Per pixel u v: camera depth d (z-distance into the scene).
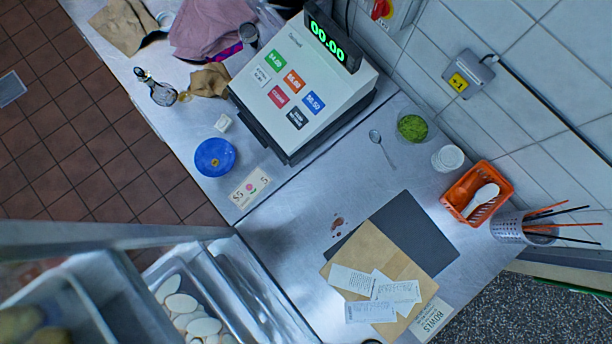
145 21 0.968
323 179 0.887
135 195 1.753
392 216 0.858
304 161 0.899
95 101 1.876
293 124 0.776
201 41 0.961
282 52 0.792
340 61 0.743
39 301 0.318
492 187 0.838
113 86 1.895
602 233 0.675
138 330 0.318
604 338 1.573
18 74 1.919
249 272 0.822
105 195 1.755
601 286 0.800
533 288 1.626
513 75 0.578
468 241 0.847
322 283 0.828
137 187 1.762
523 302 1.612
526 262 1.038
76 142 1.822
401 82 0.924
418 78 0.842
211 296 0.570
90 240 0.296
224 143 0.900
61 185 1.770
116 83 1.899
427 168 0.890
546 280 1.002
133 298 0.325
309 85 0.774
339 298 0.820
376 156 0.899
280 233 0.857
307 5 0.707
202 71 0.907
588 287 0.855
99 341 0.314
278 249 0.848
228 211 0.871
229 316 0.562
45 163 1.798
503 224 0.830
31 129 1.843
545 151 0.651
